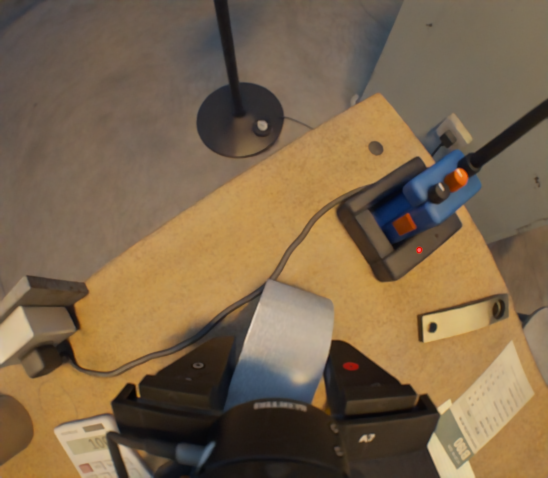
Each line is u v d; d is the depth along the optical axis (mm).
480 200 781
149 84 1244
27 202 1160
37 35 1349
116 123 1214
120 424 125
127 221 1144
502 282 315
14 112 1248
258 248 323
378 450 119
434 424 117
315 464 82
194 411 129
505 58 432
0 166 1195
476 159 183
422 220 217
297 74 1247
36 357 225
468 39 485
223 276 318
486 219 794
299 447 88
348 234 325
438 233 283
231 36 752
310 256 321
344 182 334
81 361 301
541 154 479
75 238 1134
